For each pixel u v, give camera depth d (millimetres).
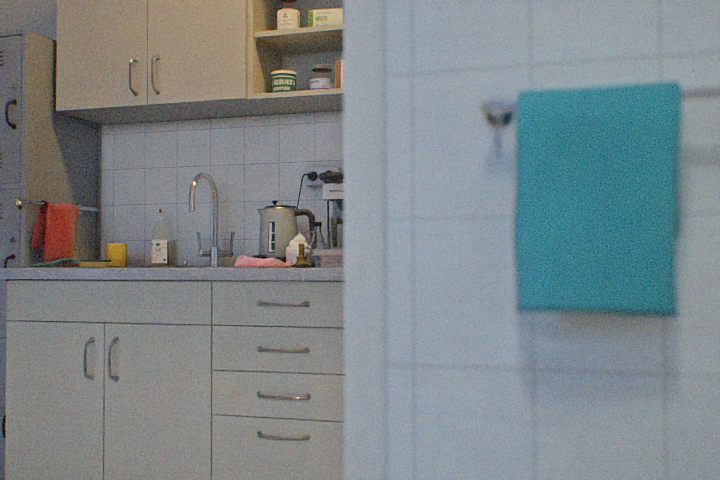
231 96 2873
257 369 2535
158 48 2966
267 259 2570
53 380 2755
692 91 1176
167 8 2959
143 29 2986
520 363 1311
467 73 1350
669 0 1260
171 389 2622
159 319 2642
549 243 1207
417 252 1366
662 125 1171
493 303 1327
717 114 1235
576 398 1284
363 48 1412
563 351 1292
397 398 1370
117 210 3358
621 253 1180
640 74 1269
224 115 3188
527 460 1304
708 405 1227
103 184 3381
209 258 3227
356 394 1398
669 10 1259
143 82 2980
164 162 3299
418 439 1357
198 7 2922
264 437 2476
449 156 1355
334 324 2464
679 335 1242
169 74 2949
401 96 1382
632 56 1274
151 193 3313
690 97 1179
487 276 1331
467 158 1346
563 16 1306
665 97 1174
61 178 3165
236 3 2878
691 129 1245
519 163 1229
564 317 1293
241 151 3199
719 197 1231
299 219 3119
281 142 3150
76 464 2719
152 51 2973
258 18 2927
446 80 1360
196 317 2602
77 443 2720
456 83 1355
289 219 2867
